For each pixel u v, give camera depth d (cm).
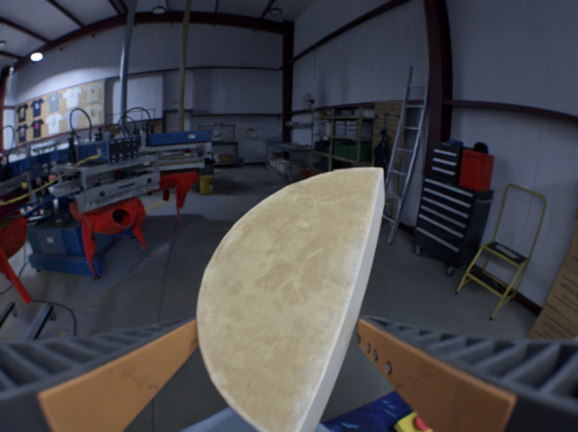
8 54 262.2
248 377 6.7
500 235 195.6
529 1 79.1
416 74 276.6
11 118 454.5
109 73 605.8
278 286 9.1
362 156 381.6
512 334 130.6
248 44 735.7
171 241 292.6
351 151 393.2
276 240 10.9
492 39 150.4
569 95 88.8
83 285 184.2
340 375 128.1
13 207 96.2
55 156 171.7
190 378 119.6
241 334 8.0
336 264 9.1
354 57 403.1
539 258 147.6
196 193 510.5
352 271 8.7
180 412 95.8
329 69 498.6
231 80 767.9
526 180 159.8
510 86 152.8
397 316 176.8
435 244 237.8
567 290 91.6
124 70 443.1
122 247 266.8
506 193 176.2
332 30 453.0
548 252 137.4
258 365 7.0
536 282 148.7
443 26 203.7
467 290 199.0
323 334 7.3
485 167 180.5
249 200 467.7
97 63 571.8
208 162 508.1
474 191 185.7
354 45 393.9
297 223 11.5
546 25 77.5
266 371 6.8
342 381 123.7
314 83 579.4
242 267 10.2
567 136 104.6
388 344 6.2
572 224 110.5
